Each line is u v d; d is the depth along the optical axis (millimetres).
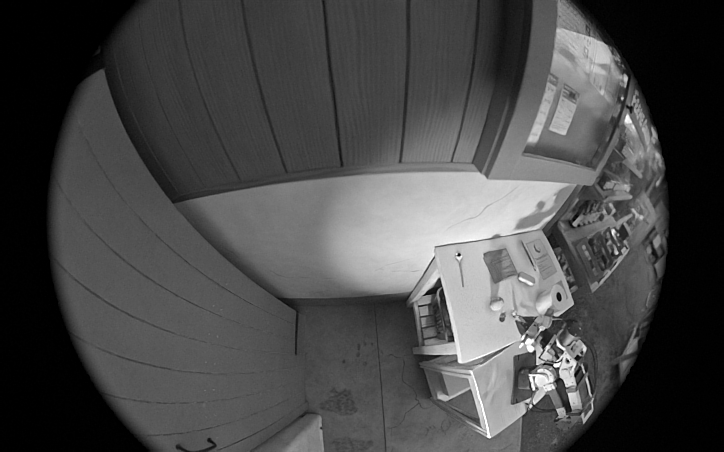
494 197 515
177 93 207
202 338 328
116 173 139
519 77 182
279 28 179
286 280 931
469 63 228
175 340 236
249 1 122
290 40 200
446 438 593
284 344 826
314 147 372
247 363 484
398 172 434
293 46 210
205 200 453
